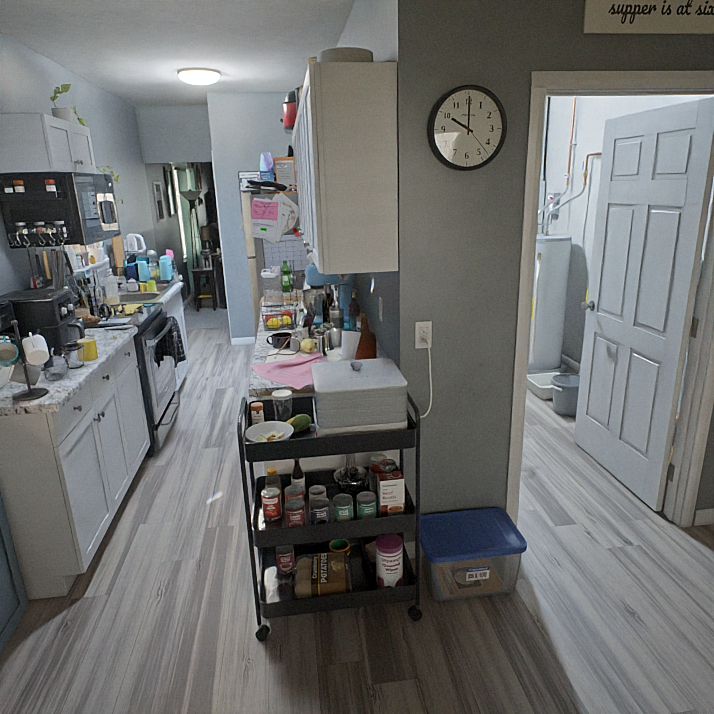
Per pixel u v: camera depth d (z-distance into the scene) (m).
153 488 3.332
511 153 2.157
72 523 2.366
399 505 2.137
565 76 2.085
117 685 2.007
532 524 2.875
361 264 2.220
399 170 2.118
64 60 4.038
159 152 6.458
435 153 2.092
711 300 2.502
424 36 1.992
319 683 1.991
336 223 2.159
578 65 2.094
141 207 6.291
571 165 4.984
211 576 2.558
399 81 2.025
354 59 2.111
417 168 2.125
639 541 2.716
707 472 2.750
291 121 4.364
